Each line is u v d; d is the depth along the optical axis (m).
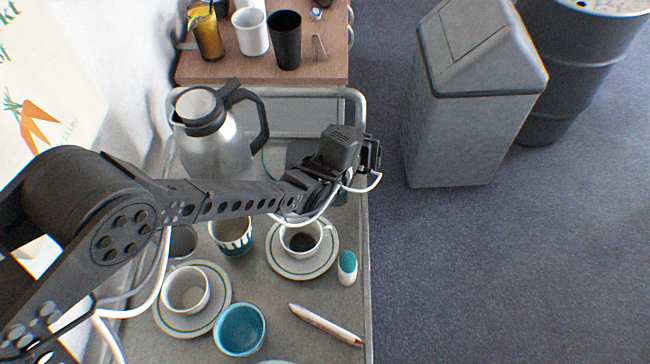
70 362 0.371
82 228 0.284
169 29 1.115
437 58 1.407
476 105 1.450
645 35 2.441
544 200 1.868
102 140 0.806
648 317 1.586
